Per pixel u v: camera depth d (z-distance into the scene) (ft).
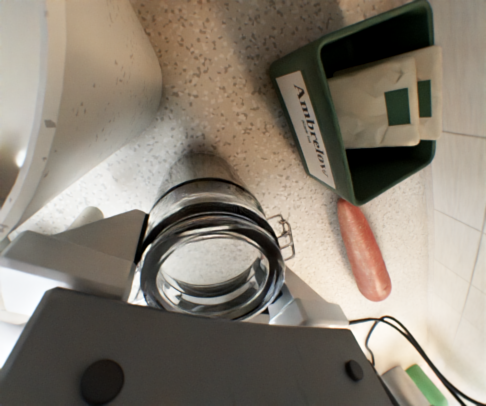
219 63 0.401
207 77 0.409
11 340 0.338
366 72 0.336
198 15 0.352
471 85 0.384
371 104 0.367
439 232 0.778
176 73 0.392
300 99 0.355
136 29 0.173
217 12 0.356
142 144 0.440
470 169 0.504
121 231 0.214
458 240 0.696
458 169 0.541
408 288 1.009
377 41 0.358
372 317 1.046
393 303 1.039
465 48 0.351
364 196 0.396
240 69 0.415
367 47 0.387
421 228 0.800
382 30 0.335
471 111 0.416
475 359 1.004
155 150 0.453
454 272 0.814
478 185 0.506
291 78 0.341
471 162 0.490
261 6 0.365
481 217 0.551
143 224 0.254
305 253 0.691
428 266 0.963
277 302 0.297
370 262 0.623
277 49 0.410
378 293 0.697
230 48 0.392
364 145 0.432
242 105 0.451
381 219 0.710
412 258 0.884
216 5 0.350
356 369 0.174
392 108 0.345
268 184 0.552
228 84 0.424
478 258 0.644
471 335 0.927
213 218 0.214
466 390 1.352
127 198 0.485
